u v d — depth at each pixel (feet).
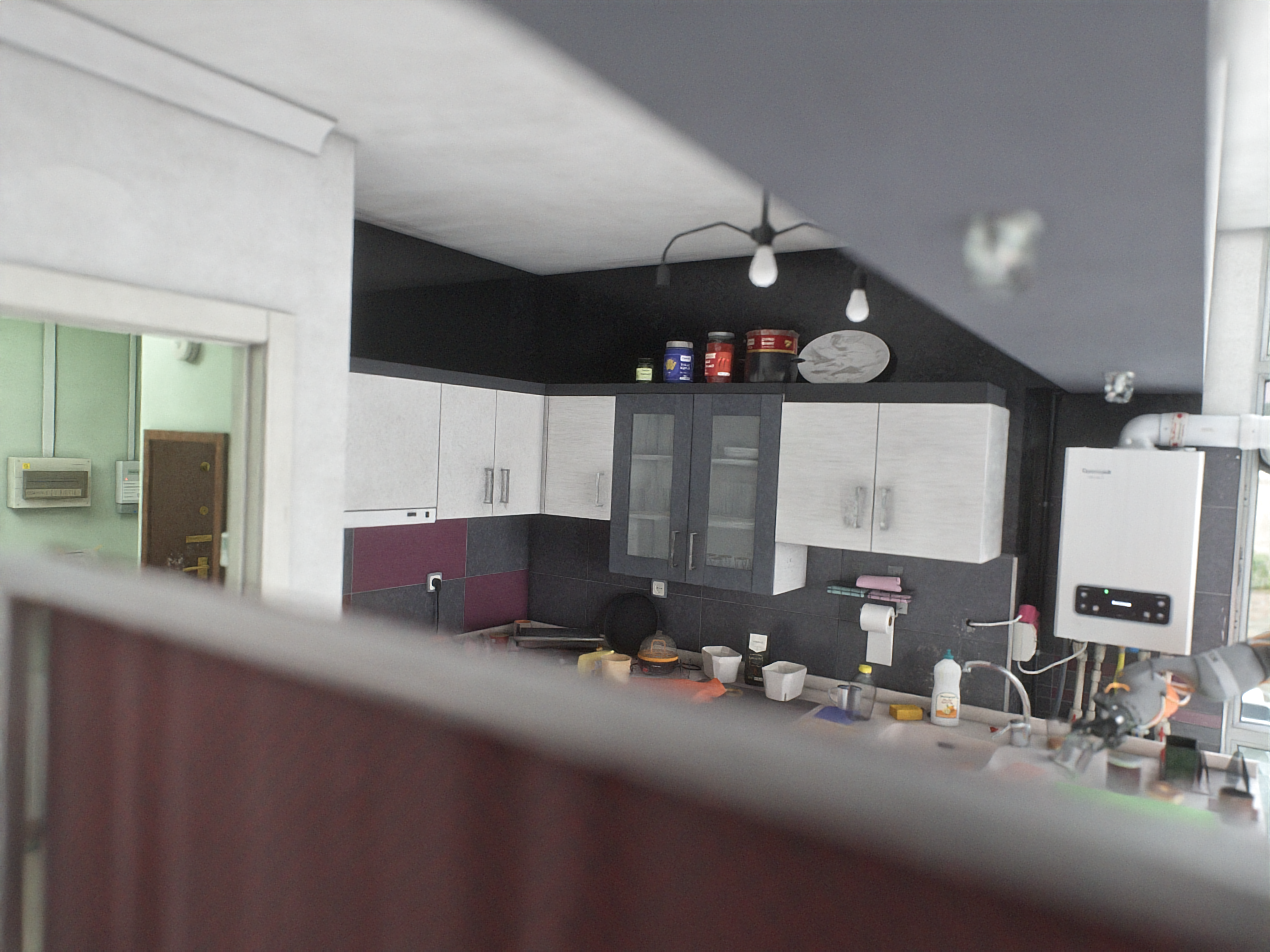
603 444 11.543
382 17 5.456
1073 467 9.323
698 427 10.738
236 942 2.358
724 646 11.561
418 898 1.943
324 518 7.688
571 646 11.538
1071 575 9.344
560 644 11.514
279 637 2.012
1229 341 9.387
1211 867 0.999
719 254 11.506
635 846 1.651
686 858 1.566
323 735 2.123
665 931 1.603
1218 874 0.995
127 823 2.618
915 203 2.980
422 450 10.249
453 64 6.084
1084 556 9.274
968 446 8.971
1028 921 1.240
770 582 10.220
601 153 7.772
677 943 1.581
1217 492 9.437
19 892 2.873
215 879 2.388
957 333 10.054
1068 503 9.353
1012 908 1.251
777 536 10.165
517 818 1.814
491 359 12.647
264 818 2.257
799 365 10.942
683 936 1.571
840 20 1.761
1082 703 10.182
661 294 12.280
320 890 2.135
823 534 9.851
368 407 9.547
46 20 5.542
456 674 1.665
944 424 9.102
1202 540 9.516
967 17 1.728
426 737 1.925
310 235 7.398
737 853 1.499
